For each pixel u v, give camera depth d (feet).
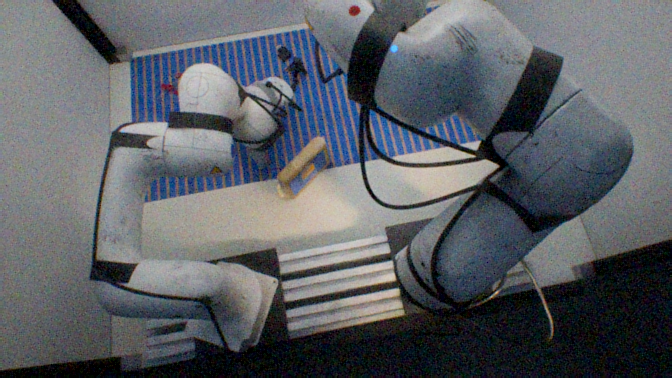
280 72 3.403
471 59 1.050
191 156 1.896
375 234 2.944
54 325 2.237
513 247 1.188
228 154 1.961
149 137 1.901
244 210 3.021
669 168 2.134
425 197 3.027
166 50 3.502
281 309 2.640
